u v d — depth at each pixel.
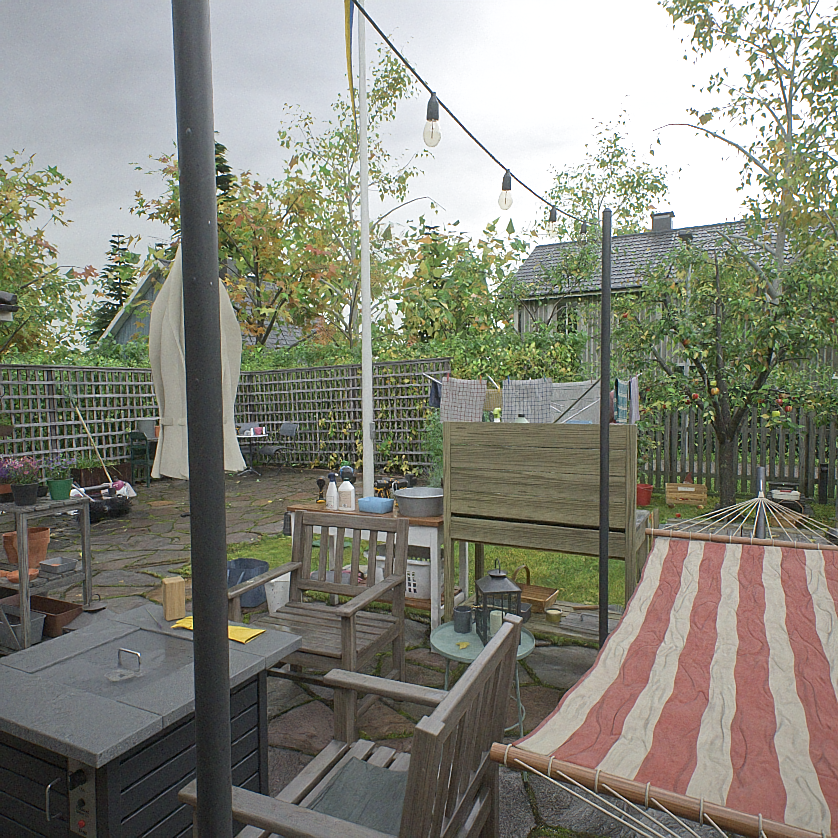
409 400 11.629
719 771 1.137
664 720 1.353
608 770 1.086
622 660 1.733
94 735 1.627
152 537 6.649
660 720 1.351
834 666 1.718
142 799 1.784
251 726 2.170
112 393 10.259
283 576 4.502
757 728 1.356
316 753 2.670
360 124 6.239
